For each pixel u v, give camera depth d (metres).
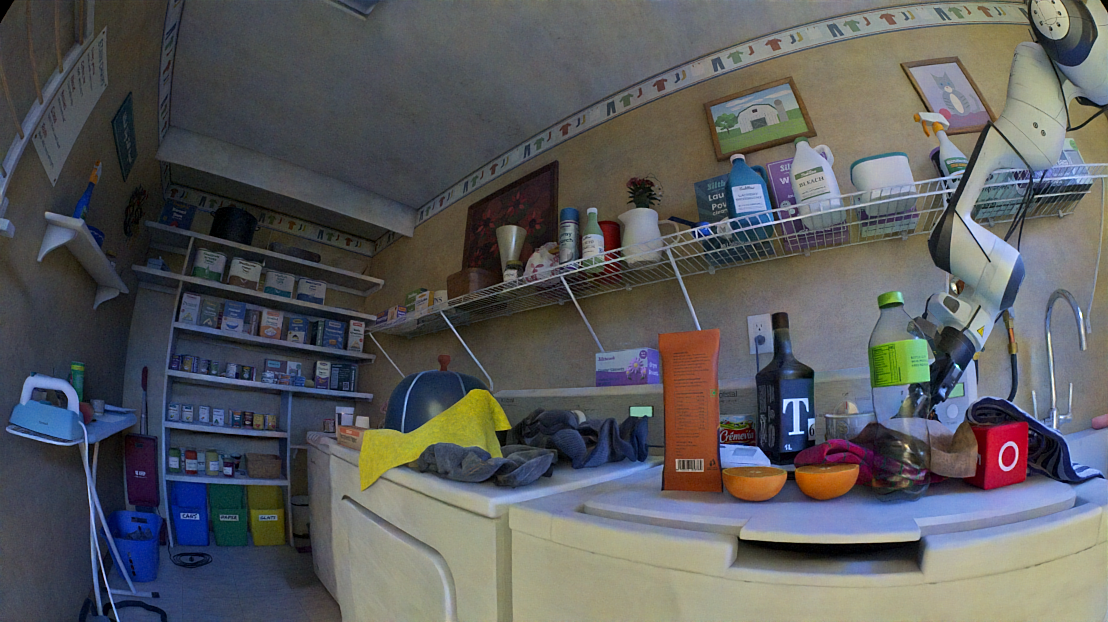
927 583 0.150
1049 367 0.382
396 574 0.564
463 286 1.531
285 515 2.024
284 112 1.427
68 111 0.258
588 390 1.091
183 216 1.667
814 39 0.918
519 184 1.812
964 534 0.148
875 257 0.806
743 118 1.096
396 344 2.424
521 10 1.079
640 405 0.947
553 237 1.584
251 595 1.176
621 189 1.416
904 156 0.569
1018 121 0.176
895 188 0.587
